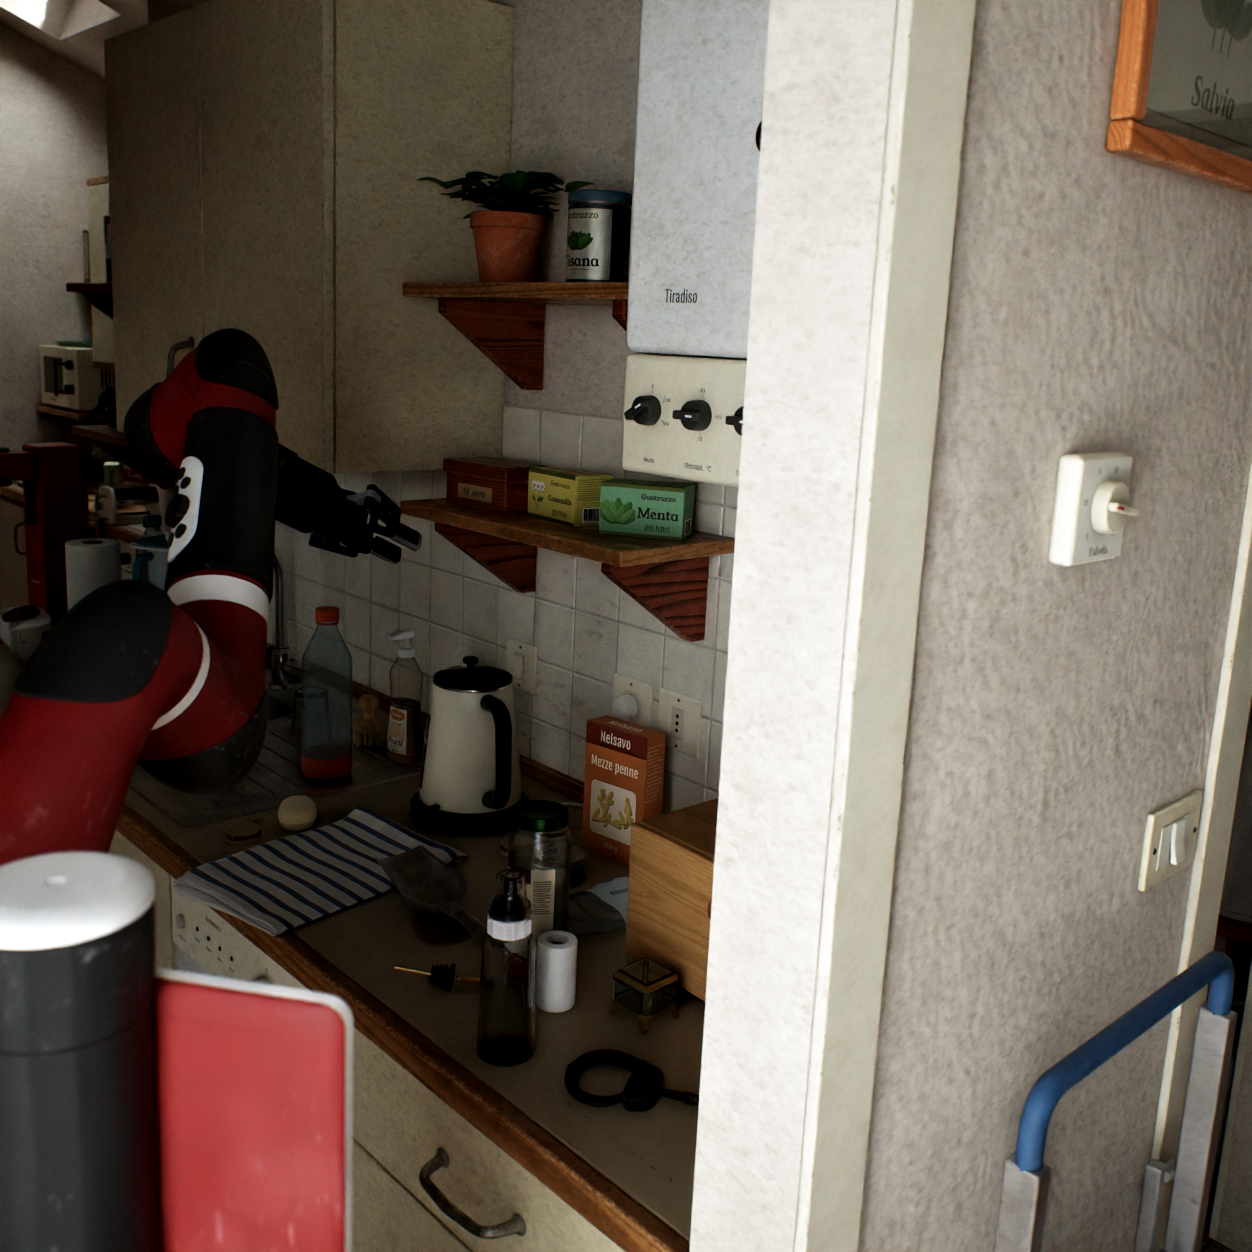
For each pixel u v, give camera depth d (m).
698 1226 0.974
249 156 1.892
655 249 1.316
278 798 1.908
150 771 0.988
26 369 5.350
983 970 1.028
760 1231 0.923
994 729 0.969
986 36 0.803
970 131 0.809
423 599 2.249
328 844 1.740
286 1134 0.563
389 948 1.468
